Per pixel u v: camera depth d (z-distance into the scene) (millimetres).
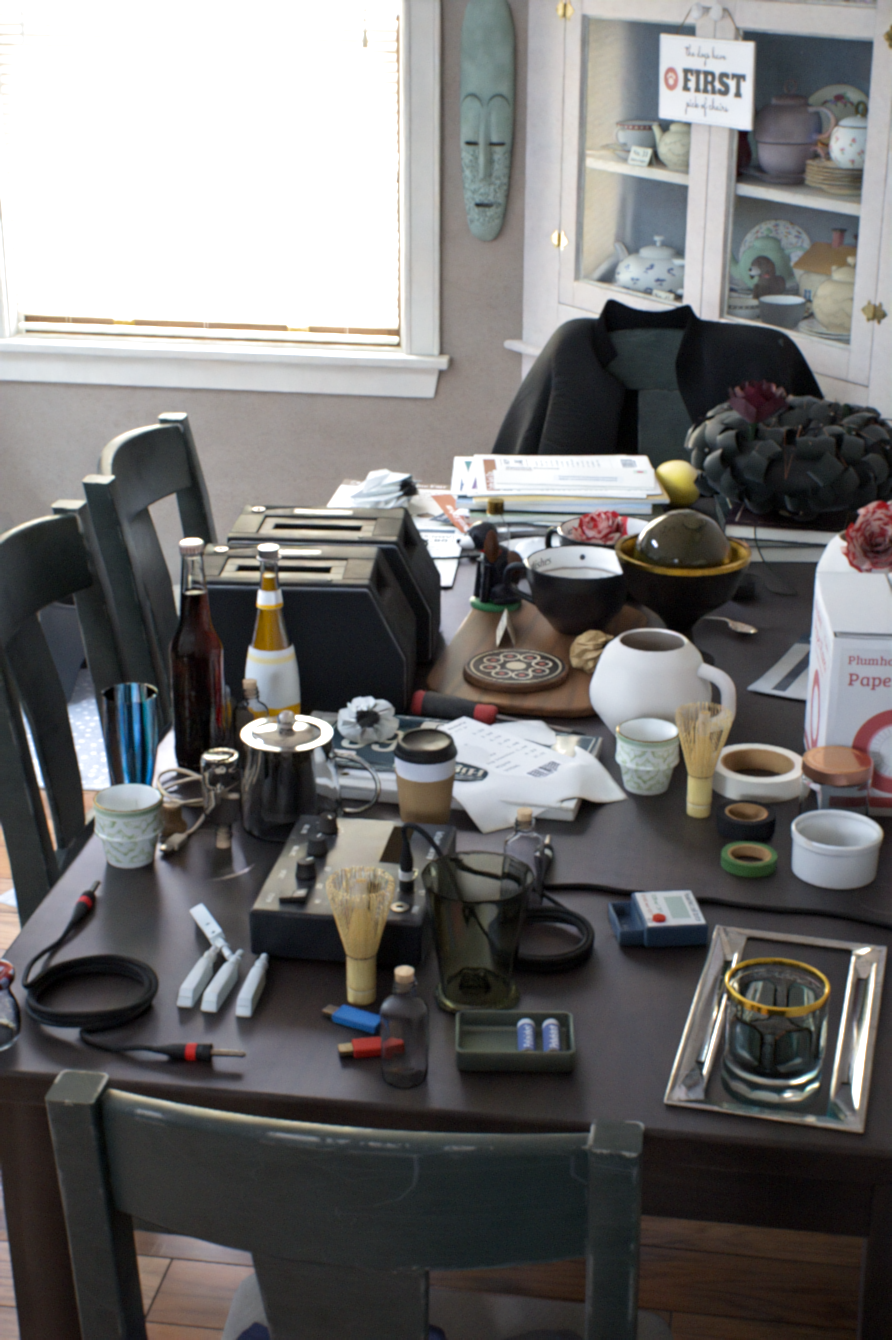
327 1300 1310
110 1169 1314
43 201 4435
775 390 2986
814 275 3896
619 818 2151
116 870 2031
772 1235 2730
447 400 4437
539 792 2161
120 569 2647
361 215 4341
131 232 4429
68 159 4396
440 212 4290
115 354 4469
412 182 4265
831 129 3653
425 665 2574
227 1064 1697
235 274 4426
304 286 4412
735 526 2999
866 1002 1790
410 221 4293
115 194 4405
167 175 4373
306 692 2397
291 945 1848
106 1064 1696
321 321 4434
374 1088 1664
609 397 3503
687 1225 2749
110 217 4428
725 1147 1603
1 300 4493
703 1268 2663
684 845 2091
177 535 4648
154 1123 1267
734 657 2607
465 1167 1233
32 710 2378
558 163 4135
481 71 4141
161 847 2066
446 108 4217
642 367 3541
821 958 1871
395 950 1834
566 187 4128
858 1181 1596
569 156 4100
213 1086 1665
